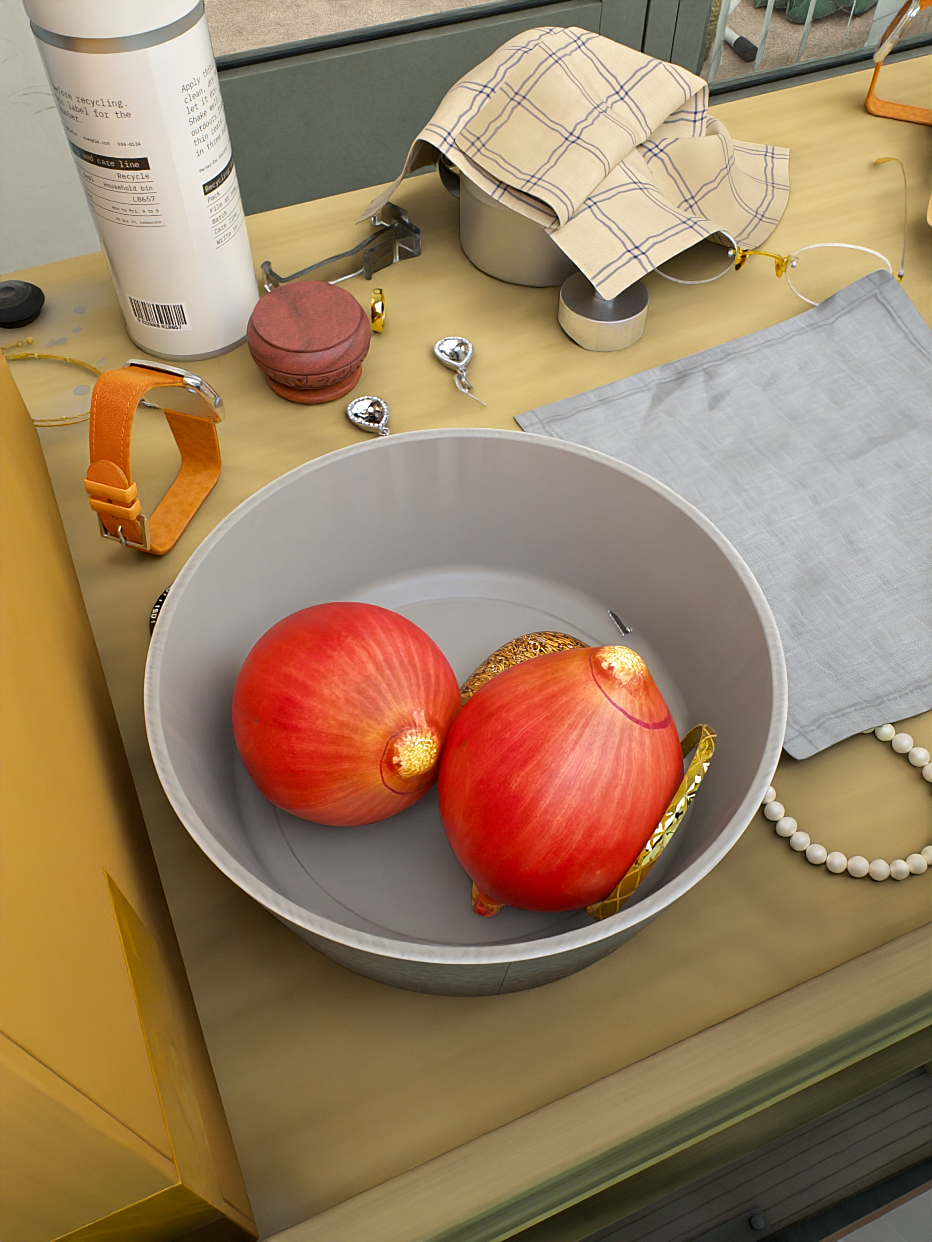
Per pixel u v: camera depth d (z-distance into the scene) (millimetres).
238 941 328
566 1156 228
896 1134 1081
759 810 354
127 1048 196
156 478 446
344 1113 298
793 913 333
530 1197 239
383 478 370
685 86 530
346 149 1820
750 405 471
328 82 1718
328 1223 221
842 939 328
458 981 285
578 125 486
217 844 274
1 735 183
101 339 500
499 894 291
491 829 276
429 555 398
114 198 425
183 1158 211
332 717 293
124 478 374
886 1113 1093
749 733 311
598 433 460
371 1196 224
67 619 334
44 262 1579
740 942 328
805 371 484
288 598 375
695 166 536
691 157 534
